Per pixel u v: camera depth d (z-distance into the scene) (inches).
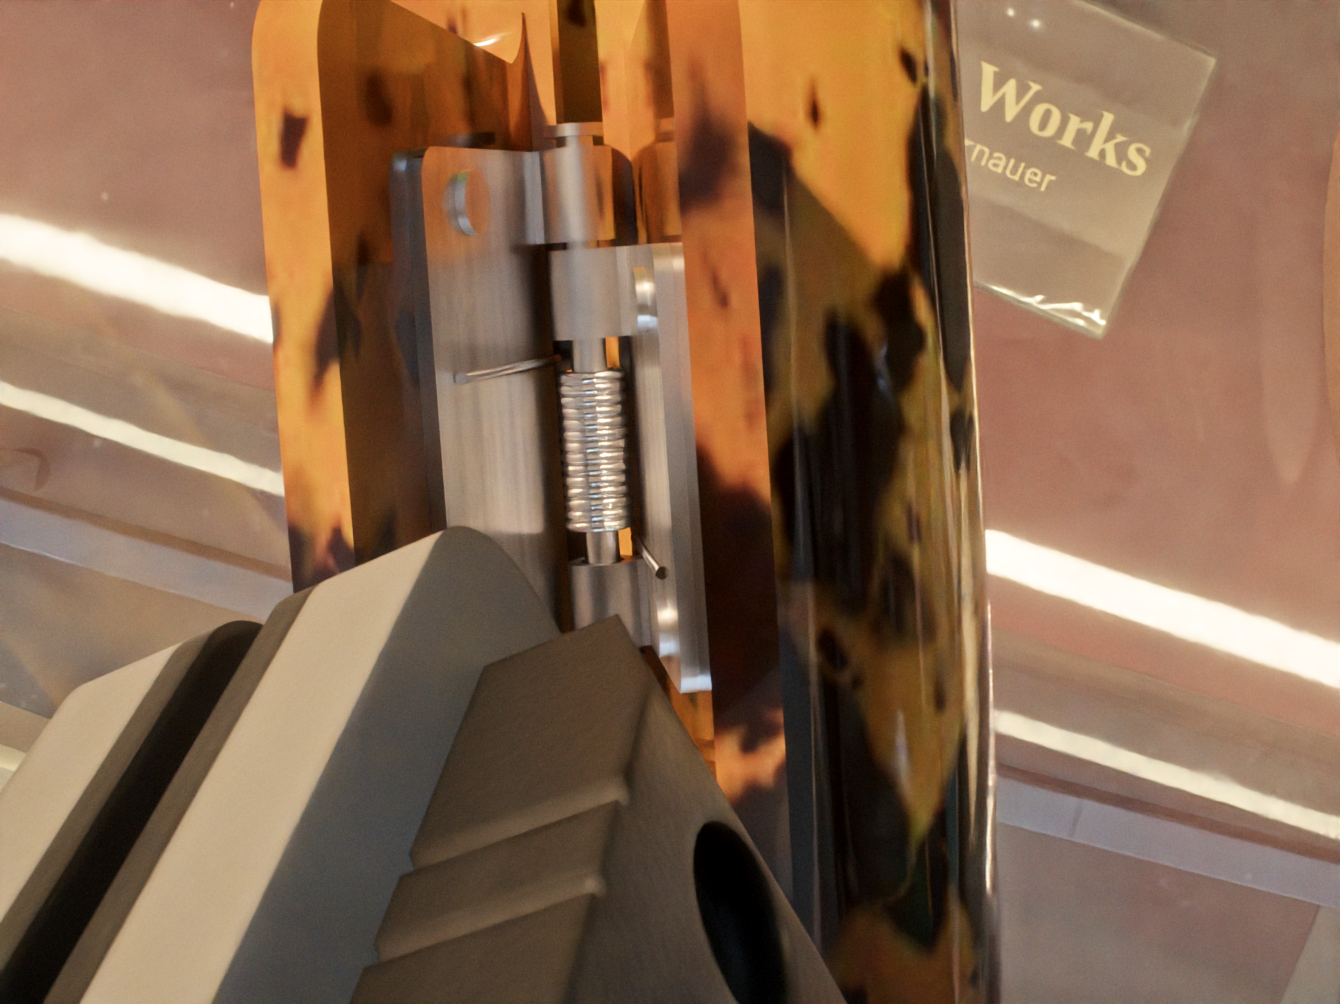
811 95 4.09
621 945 2.03
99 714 2.71
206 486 44.58
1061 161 19.50
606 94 4.08
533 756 2.35
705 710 3.54
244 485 44.50
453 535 2.70
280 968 1.97
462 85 3.77
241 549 44.69
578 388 4.00
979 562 4.52
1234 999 43.93
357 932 2.12
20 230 25.25
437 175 3.58
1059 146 19.49
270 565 39.98
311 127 3.24
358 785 2.24
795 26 4.06
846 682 4.23
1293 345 23.98
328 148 3.25
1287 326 23.96
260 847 2.09
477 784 2.35
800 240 4.11
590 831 2.13
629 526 4.06
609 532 4.07
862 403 4.19
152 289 25.18
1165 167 19.42
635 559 4.09
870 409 4.20
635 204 4.06
